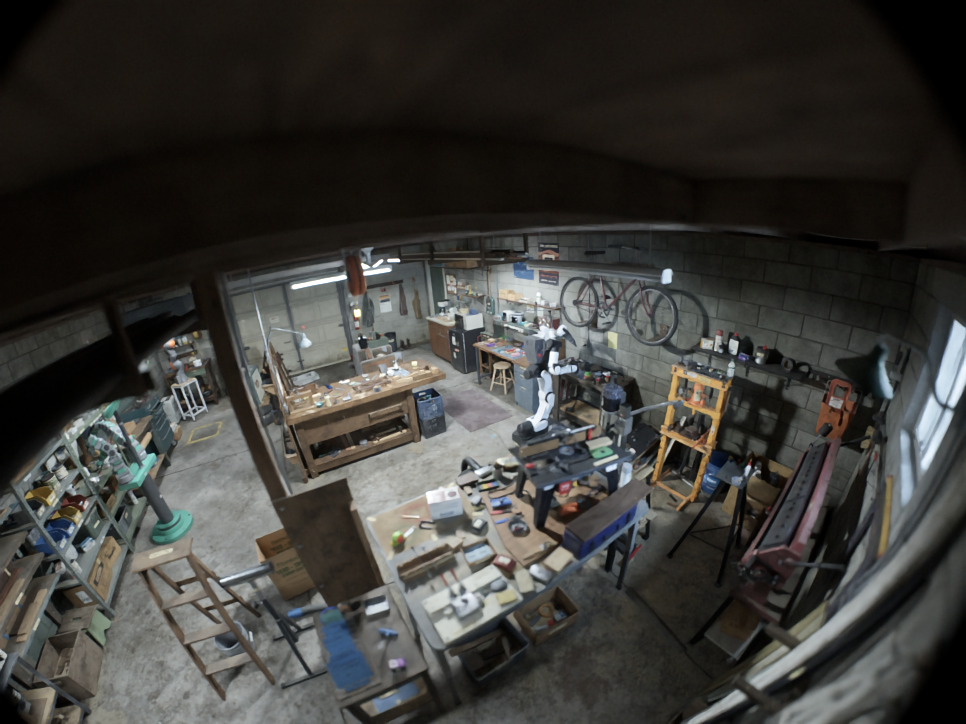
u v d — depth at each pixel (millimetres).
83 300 629
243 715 1428
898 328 1431
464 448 4302
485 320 6536
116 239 285
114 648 1616
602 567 2459
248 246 376
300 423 3638
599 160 616
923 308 1002
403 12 163
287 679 1716
